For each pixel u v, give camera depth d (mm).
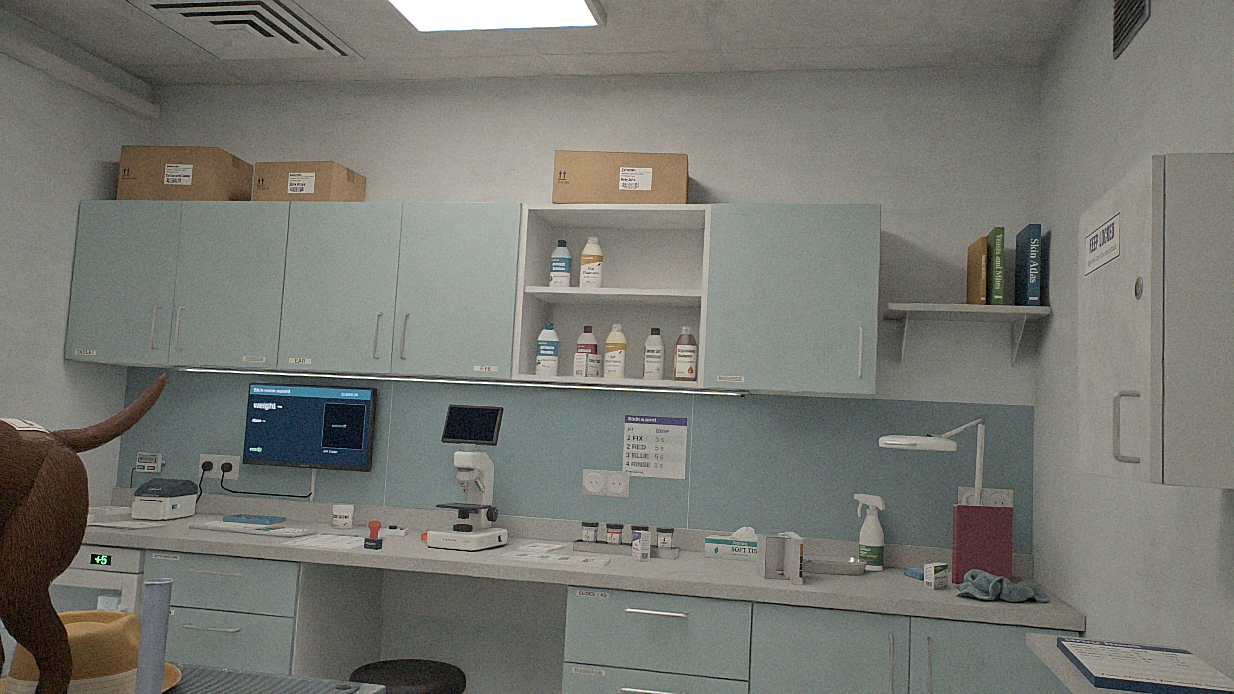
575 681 2599
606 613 2600
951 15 2749
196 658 2828
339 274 3155
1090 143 2456
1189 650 1697
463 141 3457
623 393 3253
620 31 2978
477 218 3076
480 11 2789
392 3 2768
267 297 3199
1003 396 3010
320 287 3164
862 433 3084
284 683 1579
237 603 2819
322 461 3362
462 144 3457
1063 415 2634
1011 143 3077
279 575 2801
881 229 3133
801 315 2842
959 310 2830
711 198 3256
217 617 2827
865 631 2463
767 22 2857
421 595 3299
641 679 2564
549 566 2664
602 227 3295
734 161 3252
